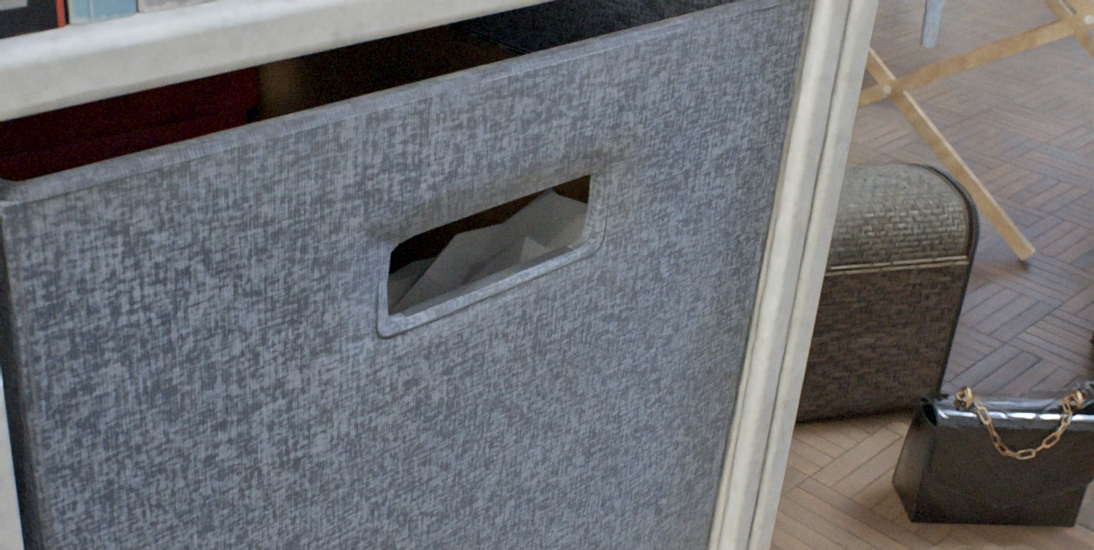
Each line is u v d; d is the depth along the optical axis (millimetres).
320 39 346
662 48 458
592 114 444
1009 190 2222
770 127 532
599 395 517
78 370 335
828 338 1468
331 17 346
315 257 377
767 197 553
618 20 582
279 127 351
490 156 415
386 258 399
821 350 1474
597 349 503
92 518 357
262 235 360
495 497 492
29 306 317
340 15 348
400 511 453
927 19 2899
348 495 430
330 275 385
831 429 1541
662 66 462
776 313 583
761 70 510
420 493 458
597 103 443
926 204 1451
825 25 523
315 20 342
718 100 496
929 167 1532
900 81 2023
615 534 571
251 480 395
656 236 502
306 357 391
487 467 481
